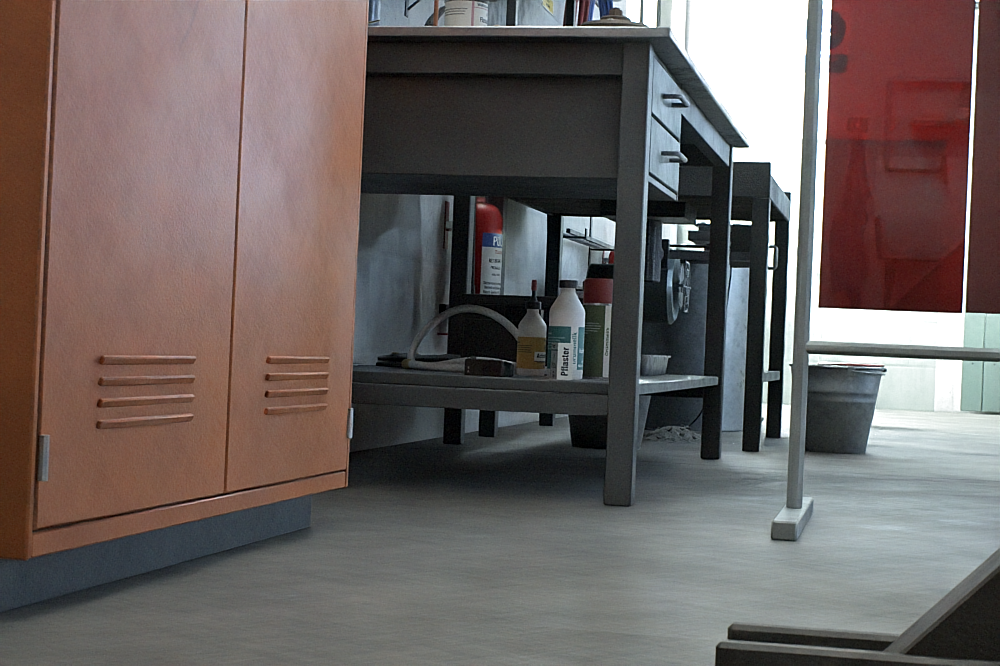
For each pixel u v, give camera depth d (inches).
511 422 243.34
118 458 73.46
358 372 132.85
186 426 80.33
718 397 186.46
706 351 186.81
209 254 82.15
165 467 78.21
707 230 282.22
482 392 128.86
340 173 100.52
